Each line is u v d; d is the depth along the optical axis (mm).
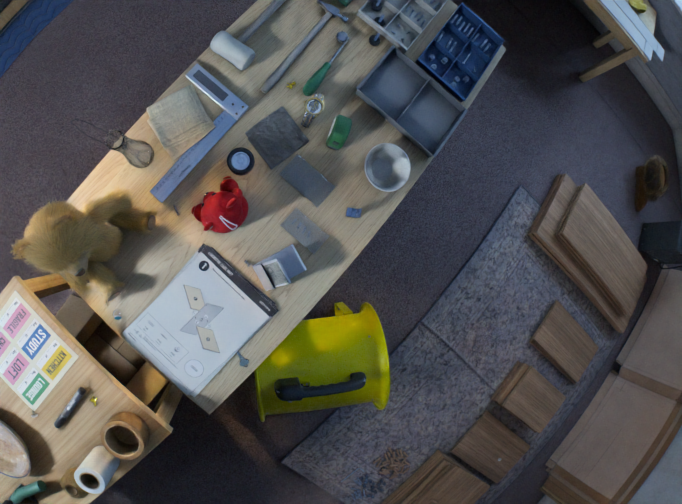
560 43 1627
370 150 821
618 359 1309
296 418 1334
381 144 823
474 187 1497
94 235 634
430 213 1479
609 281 1309
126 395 697
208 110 887
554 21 1650
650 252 1385
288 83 893
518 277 1421
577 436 1225
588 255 1333
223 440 1315
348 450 1299
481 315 1396
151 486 1265
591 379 1317
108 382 701
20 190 1487
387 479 1267
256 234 839
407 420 1319
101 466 599
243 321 798
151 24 1617
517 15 1648
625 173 1509
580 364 1308
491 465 1246
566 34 1639
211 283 812
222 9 1629
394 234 1465
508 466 1239
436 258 1447
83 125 1536
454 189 1496
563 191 1433
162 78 1572
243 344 791
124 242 834
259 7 935
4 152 1515
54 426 676
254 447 1310
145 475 1275
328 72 905
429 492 1132
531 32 1633
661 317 1243
